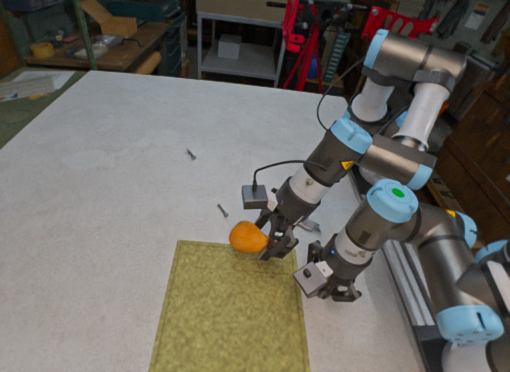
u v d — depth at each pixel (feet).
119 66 4.256
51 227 1.857
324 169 1.239
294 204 1.371
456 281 0.865
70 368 1.261
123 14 6.536
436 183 5.235
